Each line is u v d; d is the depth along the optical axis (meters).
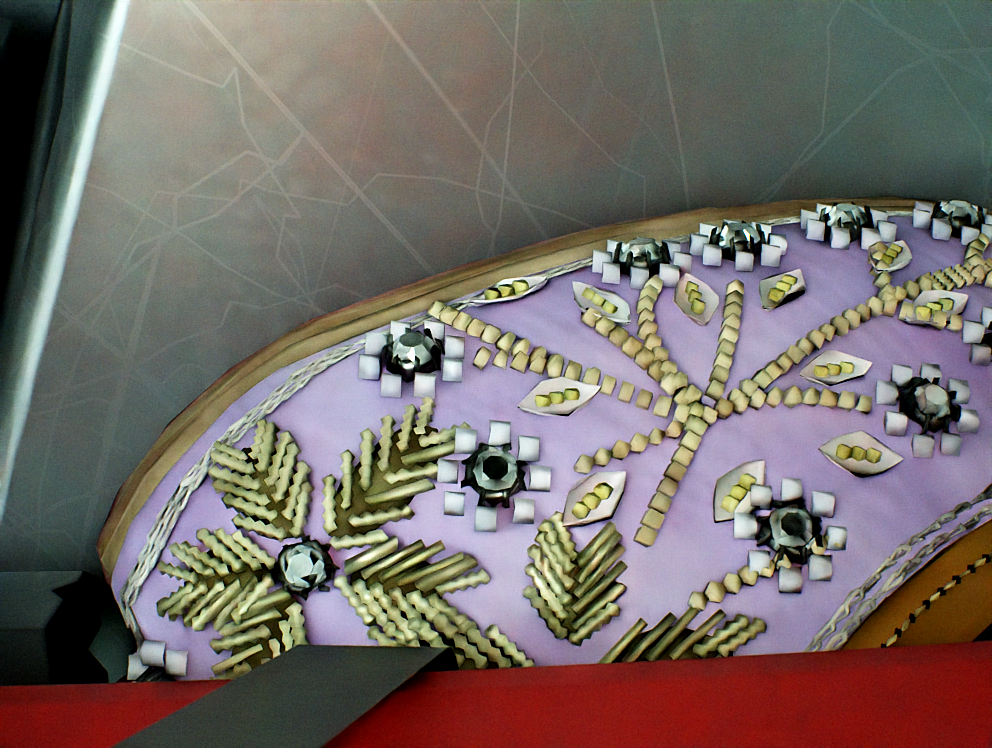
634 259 0.145
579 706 0.096
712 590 0.127
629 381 0.136
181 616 0.131
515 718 0.095
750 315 0.142
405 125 0.159
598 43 0.161
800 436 0.135
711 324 0.141
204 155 0.156
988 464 0.136
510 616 0.127
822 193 0.170
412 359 0.134
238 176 0.157
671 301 0.143
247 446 0.134
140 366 0.159
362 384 0.136
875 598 0.129
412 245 0.162
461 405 0.134
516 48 0.159
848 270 0.149
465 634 0.126
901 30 0.167
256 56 0.154
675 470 0.130
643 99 0.163
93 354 0.158
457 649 0.127
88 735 0.095
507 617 0.127
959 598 0.130
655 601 0.128
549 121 0.162
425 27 0.157
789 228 0.157
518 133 0.161
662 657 0.127
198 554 0.130
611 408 0.134
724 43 0.163
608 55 0.161
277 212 0.158
